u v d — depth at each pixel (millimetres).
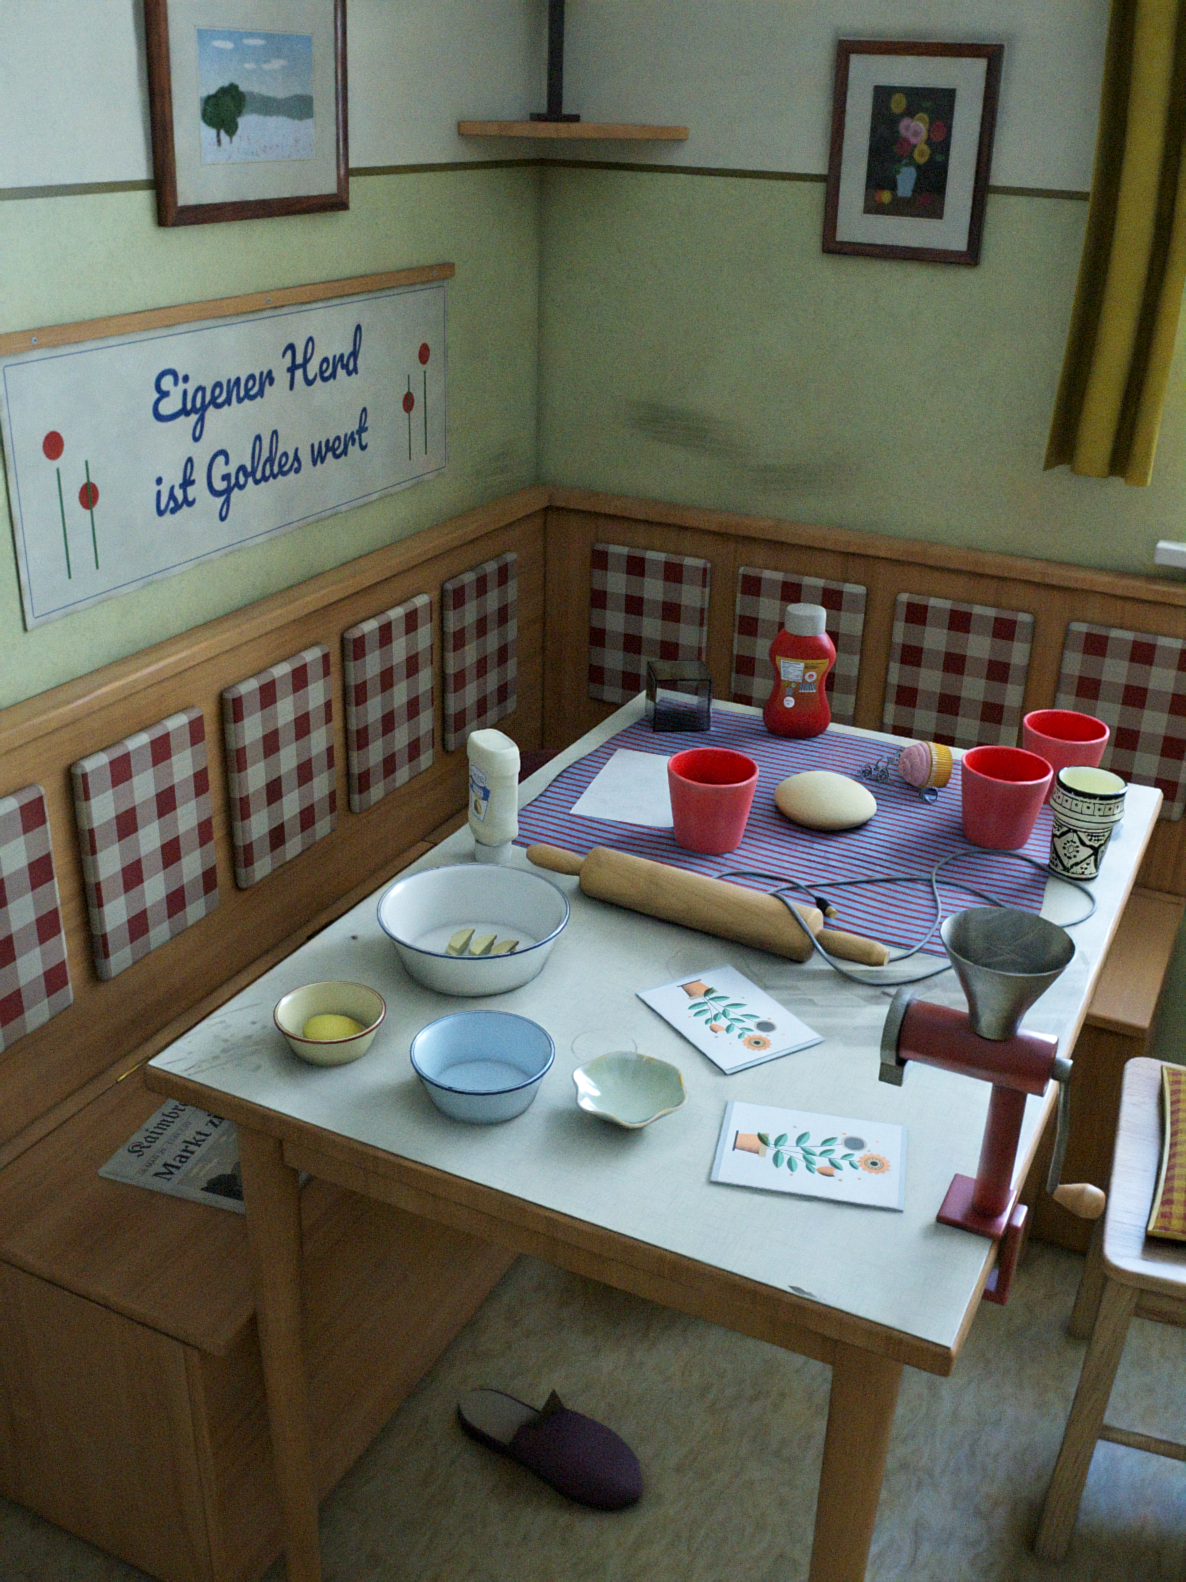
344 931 1585
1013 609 2367
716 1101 1340
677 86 2339
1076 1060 2167
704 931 1595
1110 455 2171
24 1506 1804
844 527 2482
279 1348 1517
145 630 1864
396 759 2346
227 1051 1383
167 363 1793
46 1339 1637
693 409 2522
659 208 2421
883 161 2233
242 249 1874
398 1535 1795
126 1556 1739
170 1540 1681
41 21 1523
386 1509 1828
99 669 1792
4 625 1655
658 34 2322
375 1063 1375
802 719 2066
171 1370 1551
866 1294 1128
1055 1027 1463
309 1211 1679
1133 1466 1918
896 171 2230
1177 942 2490
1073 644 2323
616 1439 1878
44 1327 1629
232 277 1869
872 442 2410
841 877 1728
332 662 2172
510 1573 1753
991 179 2191
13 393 1592
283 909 2191
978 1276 1149
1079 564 2338
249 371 1931
